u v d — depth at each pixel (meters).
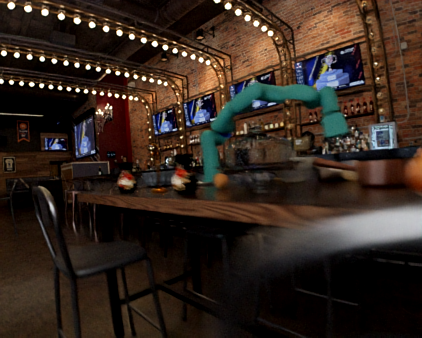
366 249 0.112
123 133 11.315
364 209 0.119
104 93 10.709
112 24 7.096
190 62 8.110
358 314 1.235
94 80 7.817
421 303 1.475
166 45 5.595
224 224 0.770
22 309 1.761
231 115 1.395
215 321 0.170
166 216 0.986
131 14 5.053
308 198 0.591
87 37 7.623
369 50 4.265
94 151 10.710
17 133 11.280
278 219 0.545
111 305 1.453
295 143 5.158
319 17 5.132
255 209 0.586
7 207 10.146
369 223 0.112
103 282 2.297
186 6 4.922
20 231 4.849
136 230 4.487
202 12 6.947
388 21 4.212
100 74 8.005
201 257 2.854
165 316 1.685
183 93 8.384
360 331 1.234
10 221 6.218
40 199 0.990
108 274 1.437
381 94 4.227
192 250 1.924
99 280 2.345
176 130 8.344
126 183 1.193
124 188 1.194
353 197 0.549
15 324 1.542
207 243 2.546
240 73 6.741
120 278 2.381
